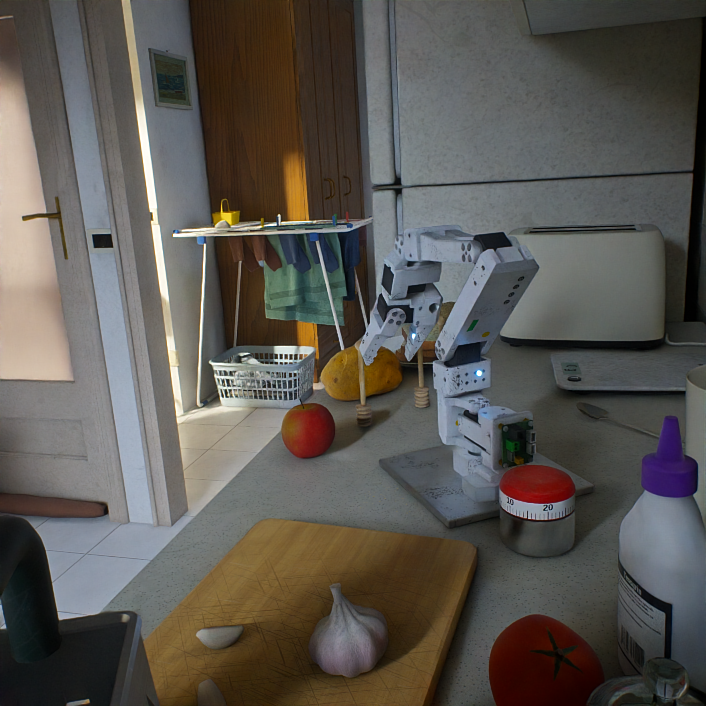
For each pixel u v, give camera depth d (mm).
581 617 520
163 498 2574
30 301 2623
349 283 3682
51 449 2773
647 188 1335
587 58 1305
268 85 3806
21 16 2321
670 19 1226
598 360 1077
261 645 485
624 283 1157
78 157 2319
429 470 756
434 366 746
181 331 3787
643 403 940
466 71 1363
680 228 1338
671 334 1269
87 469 2736
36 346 2669
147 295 2423
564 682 394
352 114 4742
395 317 818
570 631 423
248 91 3842
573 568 581
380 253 1499
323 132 4163
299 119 3812
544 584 562
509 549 614
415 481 733
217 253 4137
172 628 509
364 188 5046
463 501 684
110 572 2327
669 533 404
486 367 740
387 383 1002
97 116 2241
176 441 2622
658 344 1183
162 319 2517
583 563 587
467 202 1426
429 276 805
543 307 1206
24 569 192
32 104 2393
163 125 3590
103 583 2267
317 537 619
